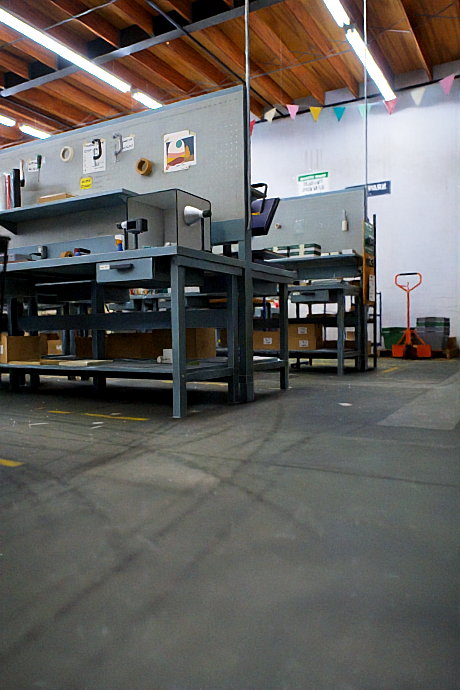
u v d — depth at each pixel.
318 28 7.499
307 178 9.797
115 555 1.100
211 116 3.449
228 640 0.793
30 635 0.812
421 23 7.458
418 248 8.890
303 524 1.259
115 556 1.095
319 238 6.035
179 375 2.819
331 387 4.186
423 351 7.667
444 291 8.715
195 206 3.159
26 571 1.032
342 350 5.271
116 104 9.977
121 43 7.508
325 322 6.011
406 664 0.731
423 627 0.820
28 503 1.443
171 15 7.078
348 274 5.885
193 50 8.036
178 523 1.277
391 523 1.257
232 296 3.321
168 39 7.192
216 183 3.449
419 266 8.892
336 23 7.429
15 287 3.810
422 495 1.464
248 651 0.765
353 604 0.891
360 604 0.891
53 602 0.912
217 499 1.453
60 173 4.129
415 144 8.853
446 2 6.984
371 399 3.449
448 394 3.650
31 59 8.291
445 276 8.699
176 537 1.191
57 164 4.141
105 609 0.886
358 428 2.455
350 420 2.673
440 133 8.657
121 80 7.915
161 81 9.082
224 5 6.683
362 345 5.842
